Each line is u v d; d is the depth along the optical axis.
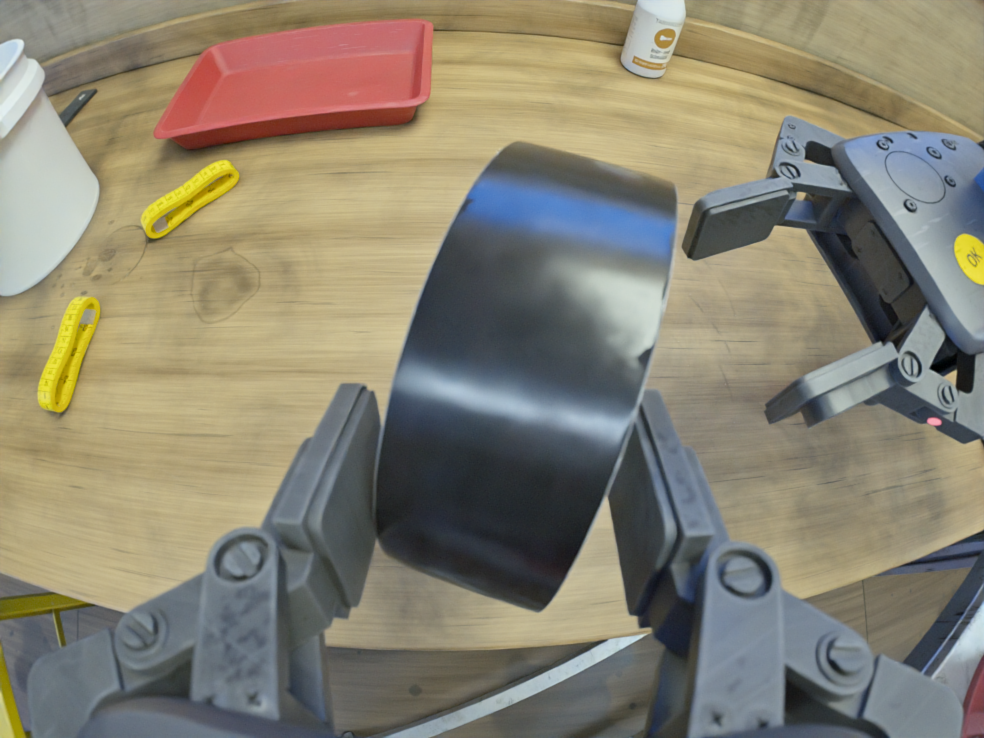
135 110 0.430
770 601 0.053
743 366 0.344
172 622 0.052
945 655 0.245
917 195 0.122
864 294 0.157
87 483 0.255
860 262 0.153
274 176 0.386
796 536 0.289
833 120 0.546
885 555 0.284
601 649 0.877
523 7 0.491
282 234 0.359
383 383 0.313
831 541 0.288
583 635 0.255
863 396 0.116
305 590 0.063
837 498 0.303
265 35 0.438
